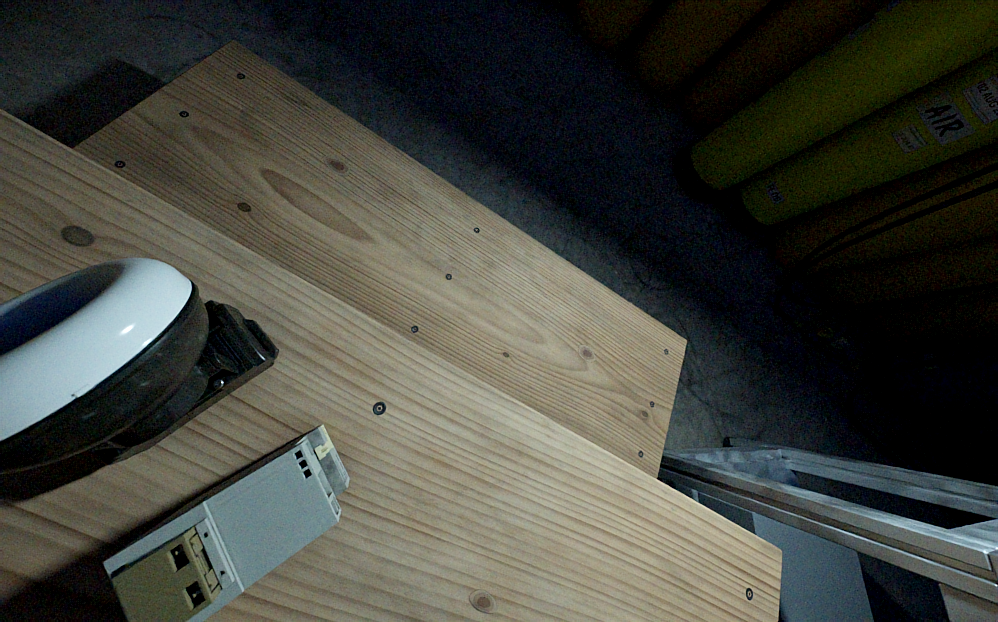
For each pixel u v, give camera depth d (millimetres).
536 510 273
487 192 811
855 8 797
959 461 1138
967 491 493
